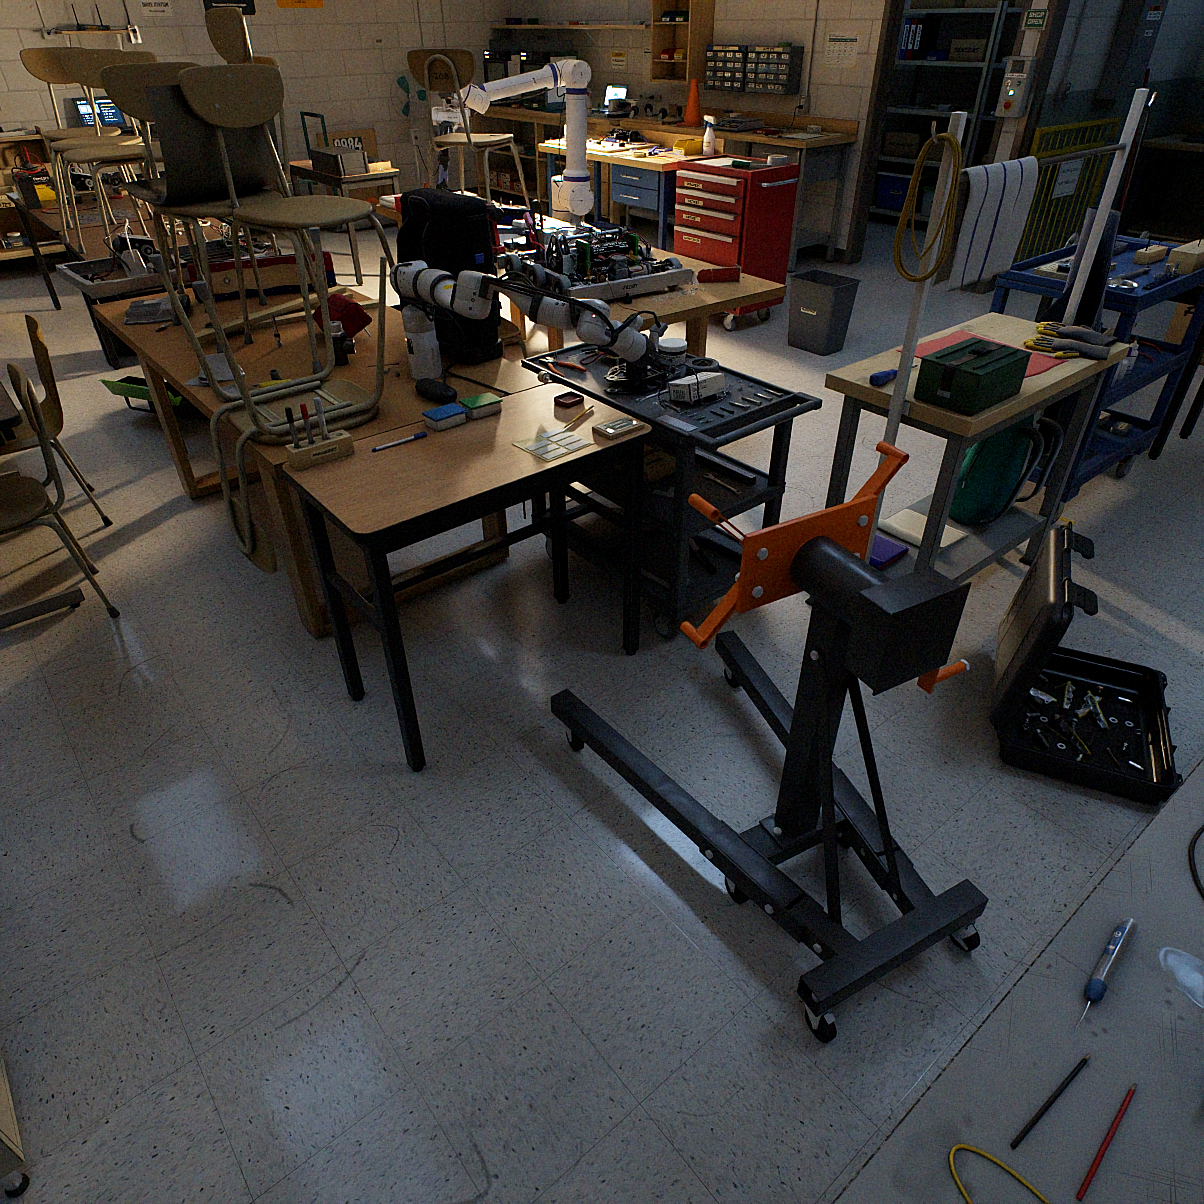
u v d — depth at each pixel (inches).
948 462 85.77
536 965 68.16
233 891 74.22
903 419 88.22
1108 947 30.65
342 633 88.79
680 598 96.17
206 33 272.65
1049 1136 25.93
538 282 127.43
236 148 101.82
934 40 276.60
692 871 75.49
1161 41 230.50
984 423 82.49
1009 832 78.74
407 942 69.97
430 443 81.49
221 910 72.65
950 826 79.38
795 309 188.41
